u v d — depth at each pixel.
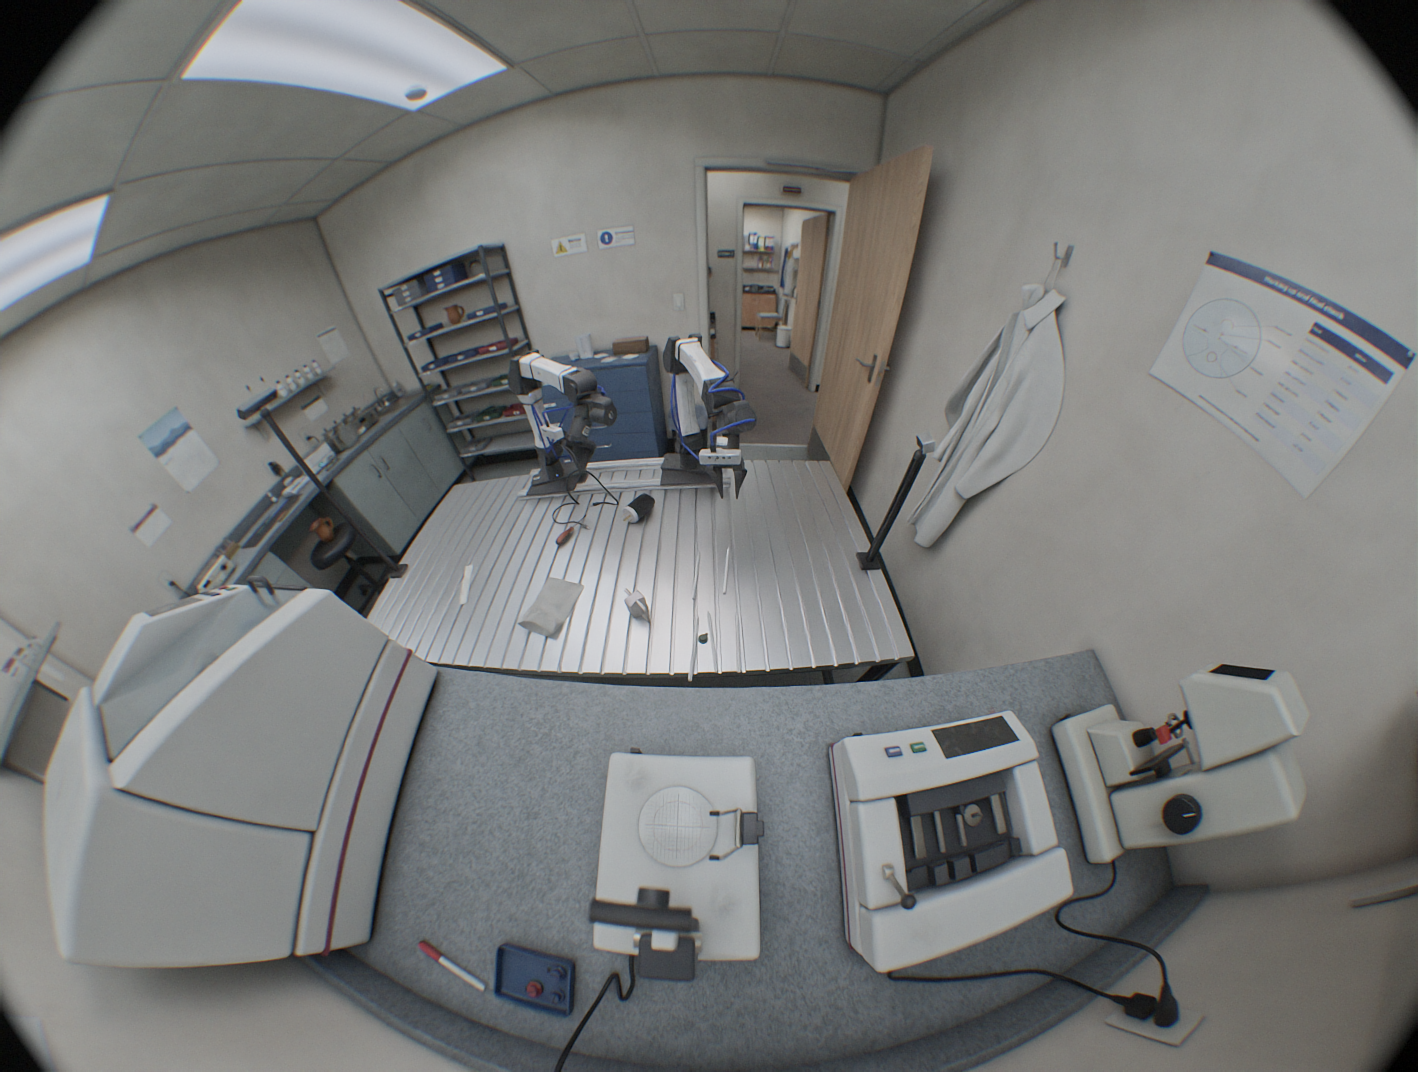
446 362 1.749
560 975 0.241
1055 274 0.461
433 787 0.400
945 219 0.775
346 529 1.333
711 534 0.948
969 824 0.314
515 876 0.333
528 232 1.327
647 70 0.624
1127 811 0.241
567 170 1.068
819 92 0.731
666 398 2.362
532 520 1.010
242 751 0.144
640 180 1.171
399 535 1.855
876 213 1.004
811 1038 0.192
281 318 0.852
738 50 0.504
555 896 0.323
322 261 0.954
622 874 0.306
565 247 1.441
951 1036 0.147
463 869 0.325
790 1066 0.164
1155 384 0.311
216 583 0.641
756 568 0.865
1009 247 0.567
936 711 0.492
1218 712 0.142
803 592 0.813
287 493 1.101
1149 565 0.388
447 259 1.177
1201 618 0.265
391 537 1.781
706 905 0.284
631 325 1.904
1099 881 0.235
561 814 0.402
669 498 1.059
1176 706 0.292
